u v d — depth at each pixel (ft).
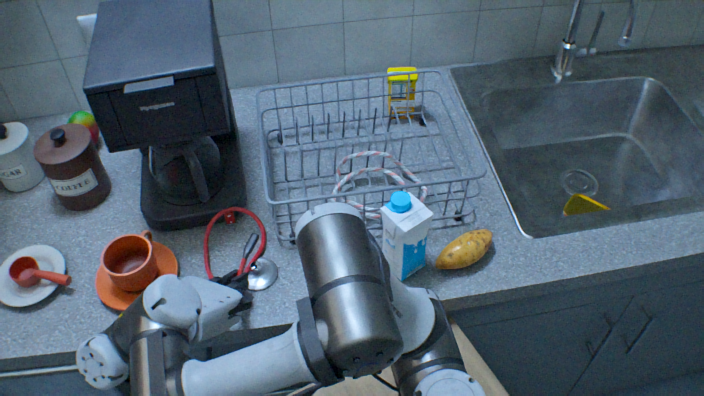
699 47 4.659
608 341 4.265
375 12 4.012
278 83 4.321
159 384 1.792
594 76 4.348
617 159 4.545
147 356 1.879
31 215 3.493
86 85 2.563
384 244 3.049
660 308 4.011
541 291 3.200
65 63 3.861
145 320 1.971
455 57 4.413
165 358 1.883
